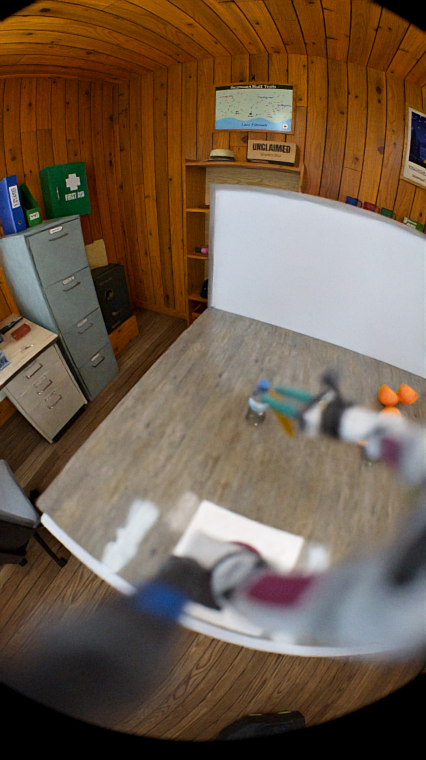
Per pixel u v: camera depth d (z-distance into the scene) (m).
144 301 2.680
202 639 0.535
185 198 1.382
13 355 1.001
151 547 0.447
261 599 0.112
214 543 0.324
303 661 0.337
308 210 0.764
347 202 1.111
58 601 0.581
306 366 0.951
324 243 0.816
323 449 0.658
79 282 1.214
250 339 1.086
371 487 0.533
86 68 0.636
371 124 0.725
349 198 1.083
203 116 1.155
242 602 0.126
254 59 0.682
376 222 0.649
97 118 1.191
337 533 0.447
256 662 0.389
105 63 0.645
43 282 1.011
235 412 0.780
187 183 1.328
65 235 0.998
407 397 0.718
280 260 0.959
